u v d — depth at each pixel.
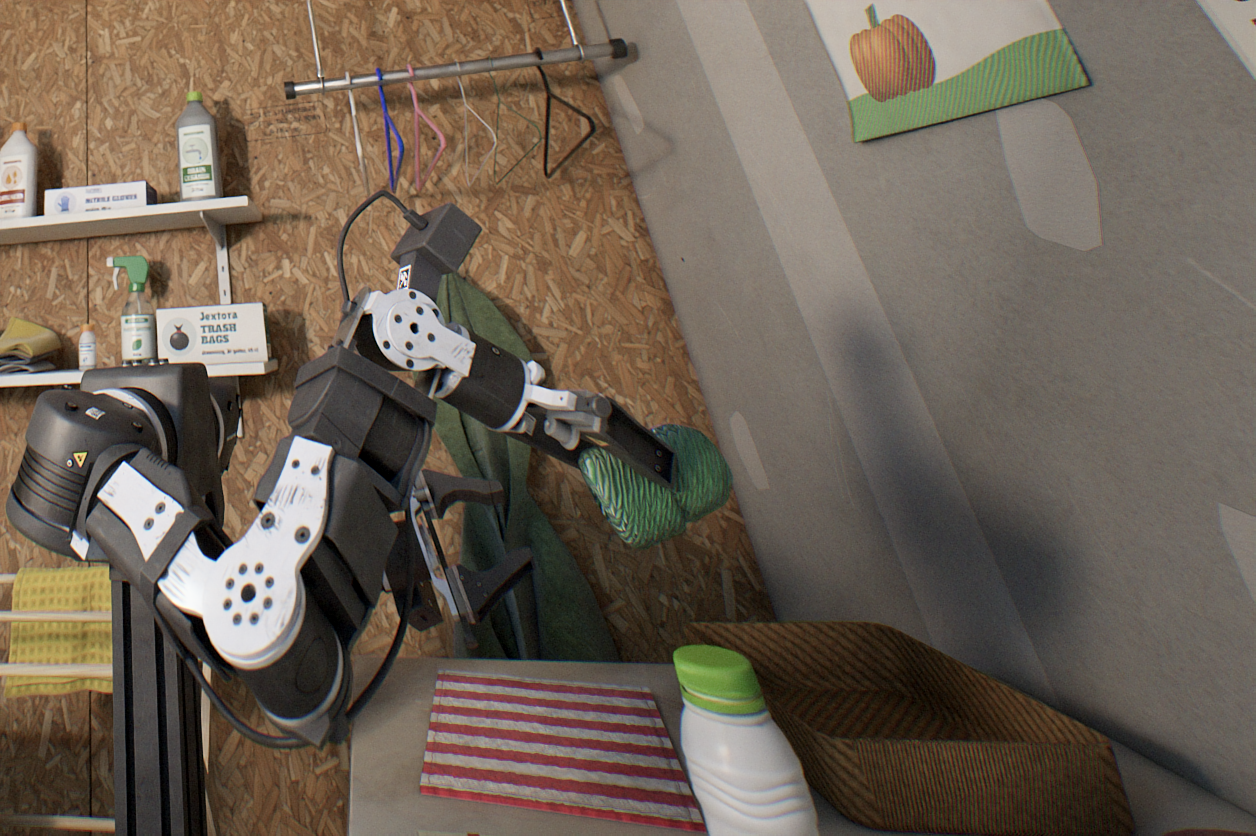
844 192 0.873
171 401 0.687
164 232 1.700
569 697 0.750
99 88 1.894
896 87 0.765
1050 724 0.579
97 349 1.629
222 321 1.430
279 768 1.269
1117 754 0.613
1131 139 0.549
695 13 1.149
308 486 0.447
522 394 0.532
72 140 1.852
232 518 1.436
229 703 1.321
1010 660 0.736
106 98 1.877
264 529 0.436
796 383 1.034
